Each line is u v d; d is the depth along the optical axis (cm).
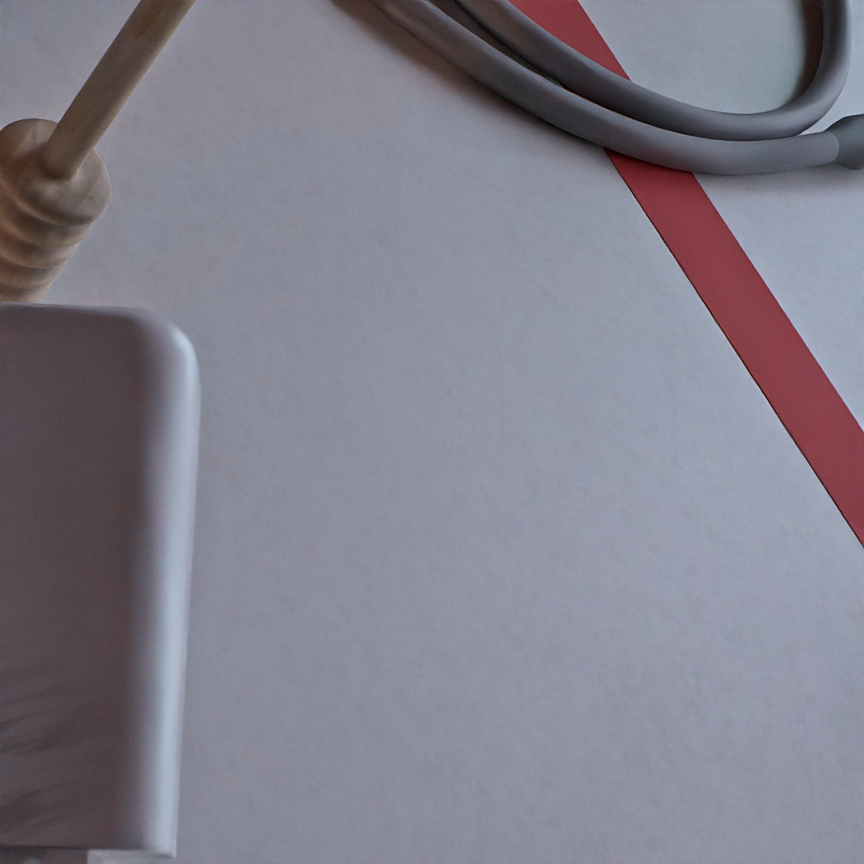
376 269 39.4
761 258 47.4
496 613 36.3
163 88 38.6
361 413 37.0
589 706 36.4
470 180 42.6
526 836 33.9
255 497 34.5
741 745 38.1
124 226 36.1
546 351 41.0
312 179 39.7
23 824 10.2
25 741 10.3
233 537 33.7
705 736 37.7
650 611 38.7
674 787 36.5
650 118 46.9
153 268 35.9
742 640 39.8
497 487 38.1
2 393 10.6
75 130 31.1
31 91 36.5
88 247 35.3
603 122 45.2
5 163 31.5
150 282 35.7
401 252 40.1
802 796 38.4
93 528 10.5
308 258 38.4
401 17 43.6
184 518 10.8
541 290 42.0
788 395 45.1
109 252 35.5
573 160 45.2
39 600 10.4
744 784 37.6
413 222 40.8
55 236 32.2
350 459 36.2
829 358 46.8
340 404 36.8
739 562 41.0
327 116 41.0
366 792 32.5
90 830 10.2
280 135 39.9
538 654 36.3
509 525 37.7
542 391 40.3
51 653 10.4
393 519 36.1
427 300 39.8
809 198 50.1
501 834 33.6
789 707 39.5
